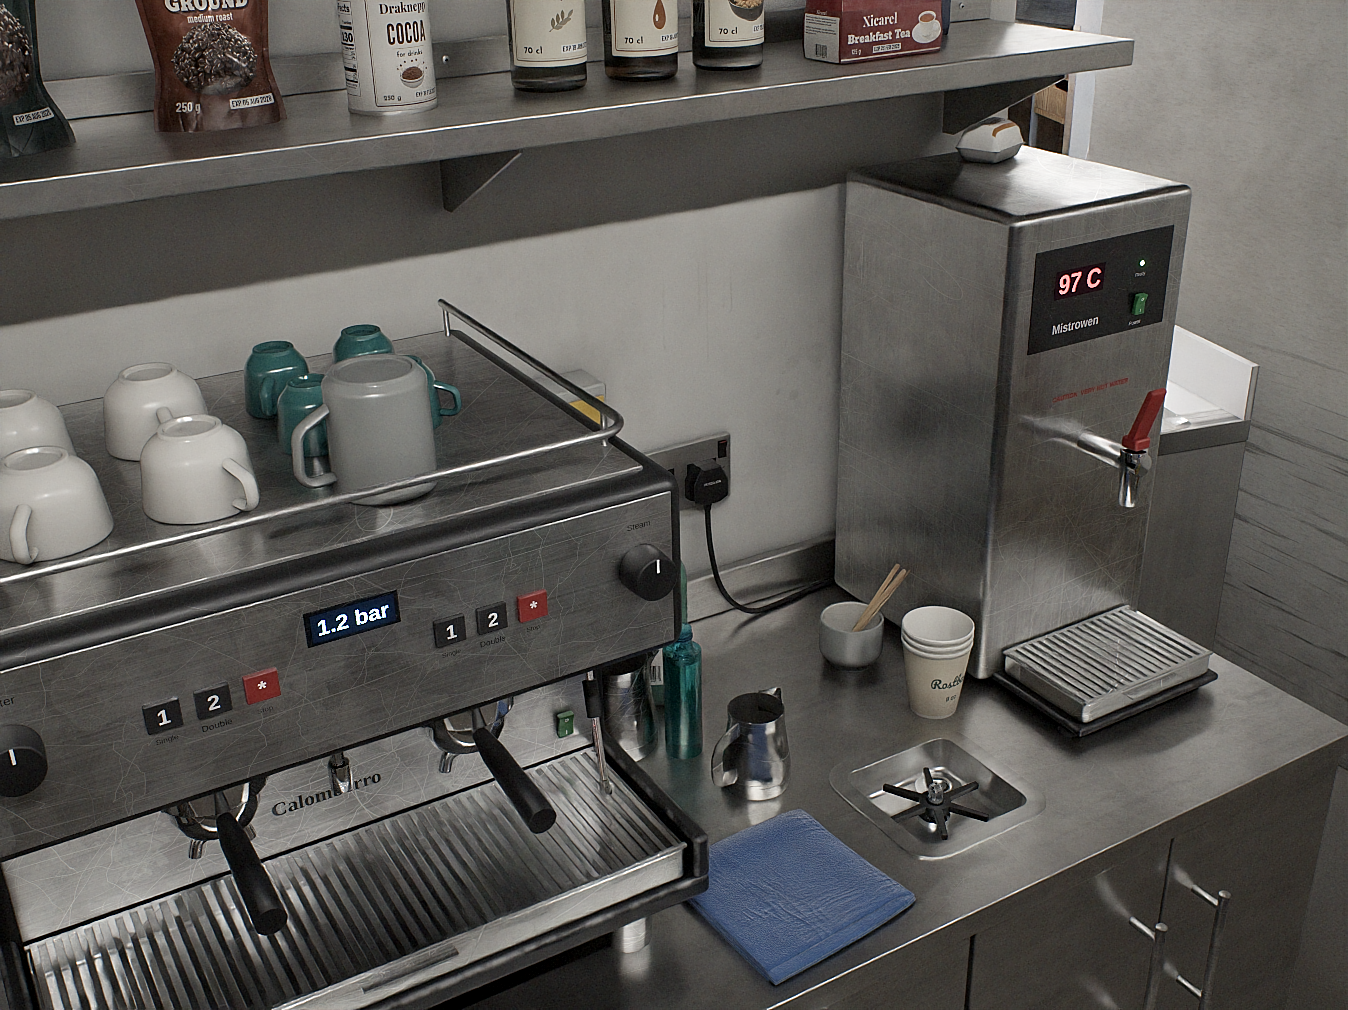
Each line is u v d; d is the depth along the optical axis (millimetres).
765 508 1858
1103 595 1727
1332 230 2738
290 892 1261
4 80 1091
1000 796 1529
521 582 1093
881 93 1417
